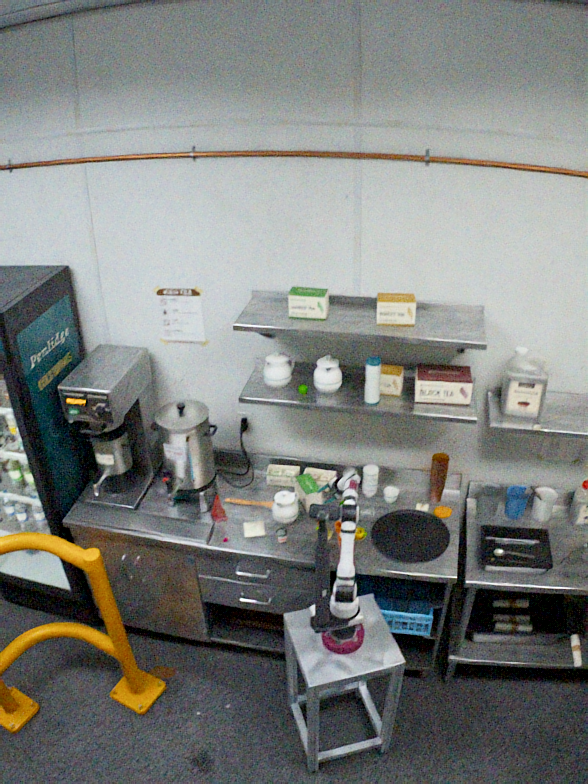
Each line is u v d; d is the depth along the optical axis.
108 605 2.661
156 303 2.962
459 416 2.578
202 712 2.991
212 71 2.359
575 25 1.951
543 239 2.417
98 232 2.836
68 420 2.834
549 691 2.962
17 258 3.000
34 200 2.817
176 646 3.370
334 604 2.310
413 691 3.062
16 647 2.858
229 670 3.228
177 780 2.635
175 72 2.387
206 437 2.877
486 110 2.214
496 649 2.963
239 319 2.625
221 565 2.892
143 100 2.474
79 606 3.403
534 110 2.167
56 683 3.108
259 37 2.251
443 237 2.515
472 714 2.901
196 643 3.390
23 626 3.448
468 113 2.238
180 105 2.458
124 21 2.304
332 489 2.622
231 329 2.947
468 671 3.142
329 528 2.904
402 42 2.152
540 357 2.677
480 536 2.860
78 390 2.720
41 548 2.646
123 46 2.363
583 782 2.448
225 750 2.792
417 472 3.083
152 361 3.133
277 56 2.279
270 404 2.743
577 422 2.574
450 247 2.530
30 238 2.927
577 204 2.309
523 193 2.344
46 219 2.856
